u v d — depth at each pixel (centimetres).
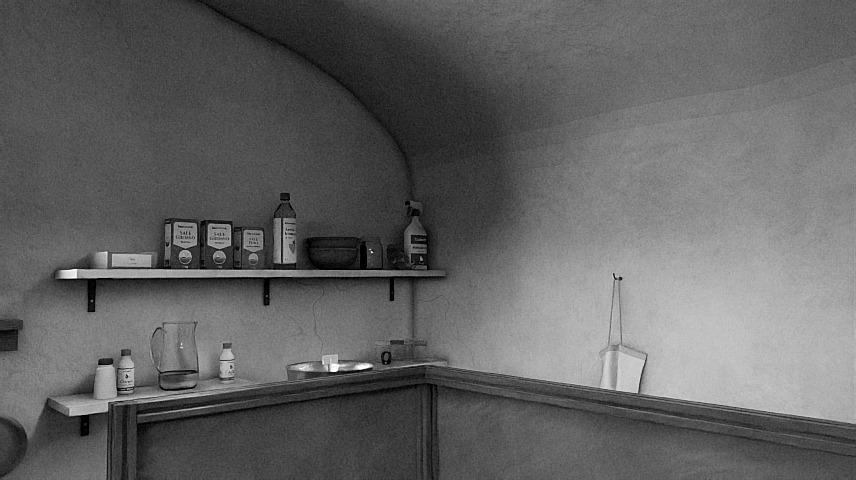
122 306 203.4
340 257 235.7
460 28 208.7
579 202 223.4
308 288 248.8
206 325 221.3
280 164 243.6
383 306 272.5
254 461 144.7
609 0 178.0
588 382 218.2
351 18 218.9
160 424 132.2
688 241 194.8
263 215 237.8
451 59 226.3
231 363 210.0
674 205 198.5
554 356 228.7
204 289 221.5
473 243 259.1
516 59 213.7
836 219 166.6
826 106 168.8
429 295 276.6
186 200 218.9
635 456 129.8
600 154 217.8
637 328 205.8
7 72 186.1
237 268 218.2
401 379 167.8
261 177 238.1
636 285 206.5
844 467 102.3
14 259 184.7
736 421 110.9
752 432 108.8
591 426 138.2
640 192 206.9
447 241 269.8
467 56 221.6
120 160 205.4
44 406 187.5
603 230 216.0
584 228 221.5
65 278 182.8
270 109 242.0
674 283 197.4
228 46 232.0
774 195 177.7
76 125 197.5
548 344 230.8
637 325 205.8
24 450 182.3
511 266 244.4
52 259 191.1
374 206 272.2
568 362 224.3
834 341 166.0
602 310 215.2
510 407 155.6
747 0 164.3
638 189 207.4
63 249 193.2
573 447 141.6
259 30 237.1
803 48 167.2
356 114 268.6
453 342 265.1
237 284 229.7
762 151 180.4
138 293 206.9
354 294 262.9
